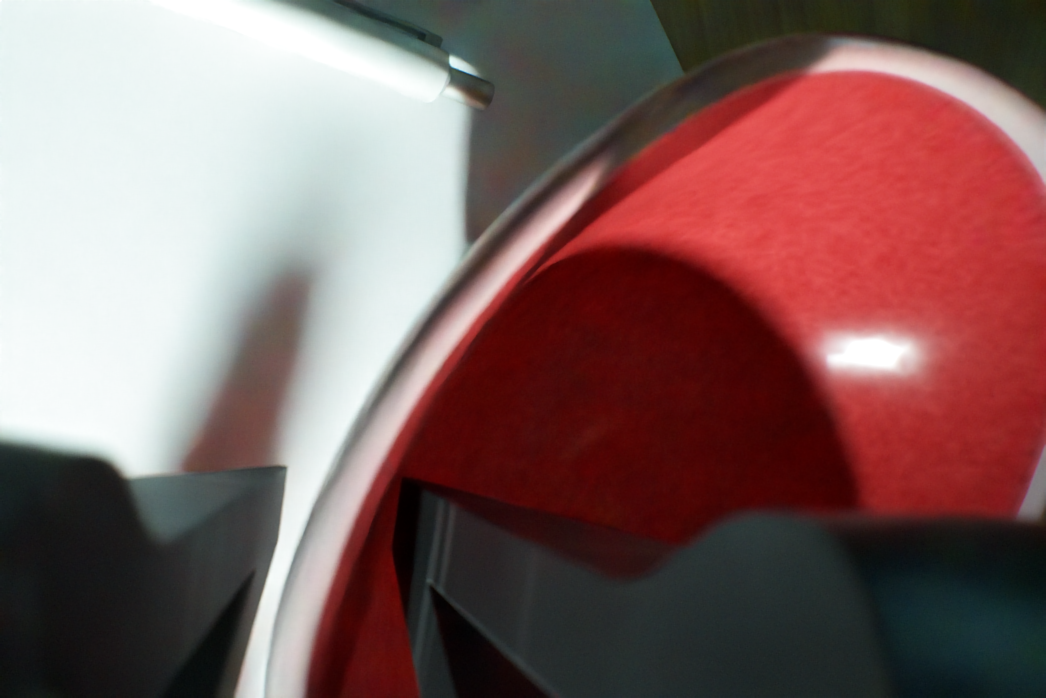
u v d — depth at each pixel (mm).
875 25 158
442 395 110
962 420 125
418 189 127
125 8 102
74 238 109
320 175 120
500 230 61
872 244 114
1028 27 178
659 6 135
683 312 135
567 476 143
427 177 127
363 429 61
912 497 134
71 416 117
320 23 105
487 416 127
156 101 108
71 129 104
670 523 152
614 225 103
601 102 136
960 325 117
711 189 102
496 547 61
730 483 152
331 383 133
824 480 145
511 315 114
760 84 67
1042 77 187
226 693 67
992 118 84
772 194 107
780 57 65
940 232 106
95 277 112
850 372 136
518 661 54
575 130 136
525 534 58
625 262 121
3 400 112
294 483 136
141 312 116
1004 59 179
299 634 65
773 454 149
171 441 125
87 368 116
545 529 62
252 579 75
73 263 110
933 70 75
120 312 115
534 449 137
